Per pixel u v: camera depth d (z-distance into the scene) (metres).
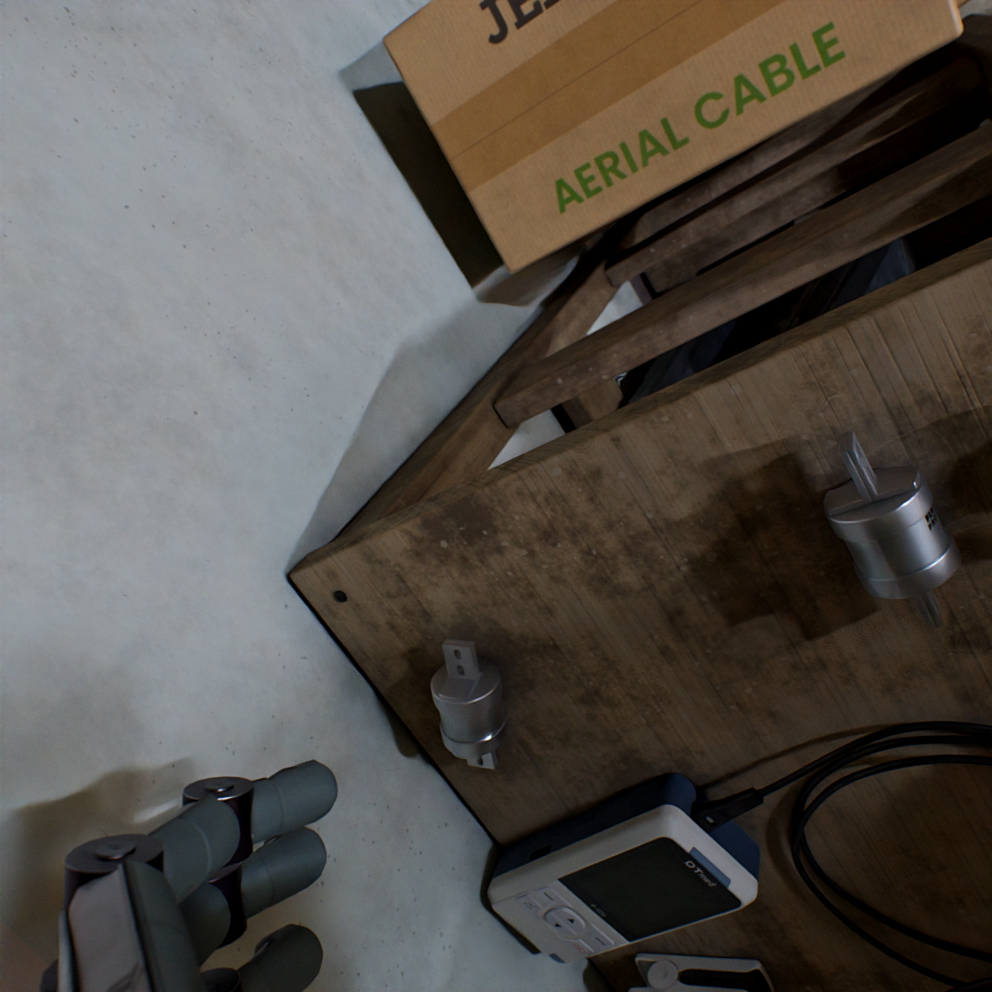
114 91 0.399
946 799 0.313
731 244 0.905
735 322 0.851
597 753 0.361
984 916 0.336
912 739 0.302
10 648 0.271
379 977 0.338
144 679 0.304
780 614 0.297
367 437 0.457
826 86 0.465
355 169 0.548
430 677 0.371
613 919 0.366
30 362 0.313
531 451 0.315
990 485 0.251
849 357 0.246
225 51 0.481
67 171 0.359
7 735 0.261
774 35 0.461
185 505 0.346
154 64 0.428
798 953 0.384
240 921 0.176
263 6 0.530
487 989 0.382
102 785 0.279
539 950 0.419
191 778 0.305
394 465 0.467
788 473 0.269
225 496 0.364
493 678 0.341
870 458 0.258
